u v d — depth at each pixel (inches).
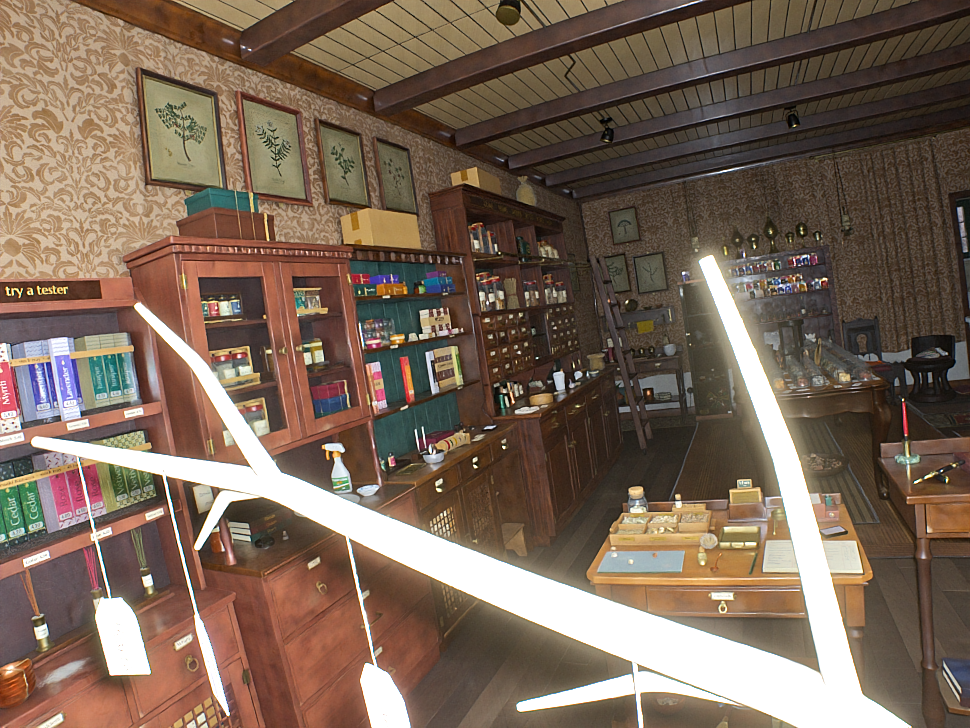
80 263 64.94
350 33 97.08
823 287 228.30
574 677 86.44
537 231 203.90
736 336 5.84
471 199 146.81
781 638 85.06
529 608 7.90
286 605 67.94
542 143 185.57
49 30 63.27
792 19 111.72
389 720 9.56
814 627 6.17
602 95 140.78
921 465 55.89
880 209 222.32
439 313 137.74
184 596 64.95
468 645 101.42
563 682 85.60
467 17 98.36
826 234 234.90
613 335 213.98
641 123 174.27
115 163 70.41
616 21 99.68
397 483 99.85
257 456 10.50
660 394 262.58
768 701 6.38
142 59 75.00
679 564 58.67
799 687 6.30
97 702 49.00
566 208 261.26
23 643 53.29
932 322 218.90
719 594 55.51
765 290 239.20
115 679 50.84
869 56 135.86
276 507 82.60
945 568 93.46
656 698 65.03
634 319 276.01
